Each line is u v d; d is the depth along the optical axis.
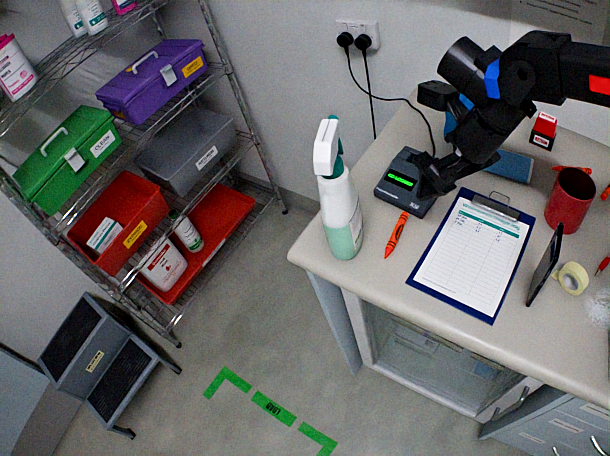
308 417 1.321
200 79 1.523
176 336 1.642
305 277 1.695
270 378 1.446
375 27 0.848
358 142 1.275
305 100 1.261
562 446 0.705
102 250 1.199
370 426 1.254
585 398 0.427
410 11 0.770
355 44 0.885
